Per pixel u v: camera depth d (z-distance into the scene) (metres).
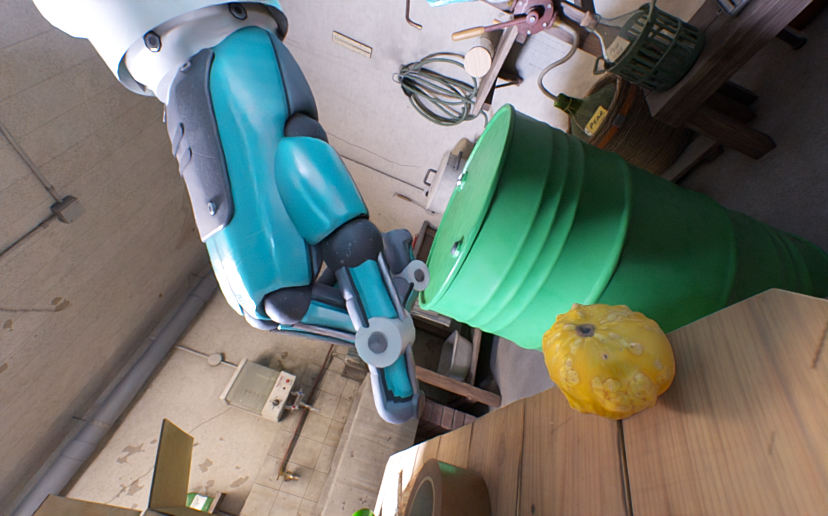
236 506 2.030
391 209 2.874
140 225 1.879
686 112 1.102
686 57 1.020
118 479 1.948
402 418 0.078
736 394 0.160
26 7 1.078
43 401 1.725
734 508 0.146
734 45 0.950
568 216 0.732
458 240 0.866
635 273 0.751
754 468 0.144
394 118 2.245
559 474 0.248
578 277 0.749
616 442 0.212
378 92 2.136
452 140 2.266
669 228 0.771
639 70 1.068
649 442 0.192
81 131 1.376
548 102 1.942
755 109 1.262
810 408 0.135
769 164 1.132
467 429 0.429
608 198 0.758
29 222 1.323
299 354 2.593
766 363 0.154
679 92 1.060
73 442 1.870
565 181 0.742
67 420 1.936
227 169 0.076
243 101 0.076
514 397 2.111
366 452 1.856
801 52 1.184
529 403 0.320
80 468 1.929
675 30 1.005
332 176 0.080
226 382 2.352
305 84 0.092
